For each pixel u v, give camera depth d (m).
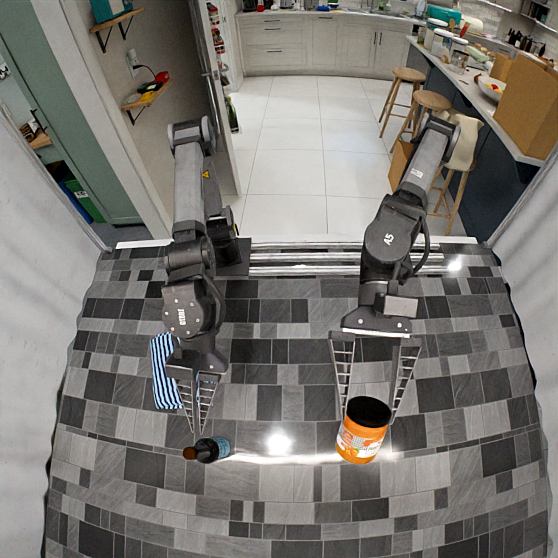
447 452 0.555
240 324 0.773
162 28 1.247
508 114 0.933
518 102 0.844
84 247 0.851
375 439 0.325
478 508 0.466
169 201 1.724
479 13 2.317
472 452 0.543
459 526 0.452
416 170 0.416
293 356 0.719
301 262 0.861
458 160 1.183
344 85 3.099
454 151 1.143
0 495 0.381
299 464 0.583
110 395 0.683
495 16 2.261
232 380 0.696
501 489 0.477
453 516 0.469
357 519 0.503
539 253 0.615
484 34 2.353
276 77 3.320
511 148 0.922
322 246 0.875
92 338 0.773
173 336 0.363
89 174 1.527
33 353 0.601
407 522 0.482
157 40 1.234
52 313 0.686
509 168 1.248
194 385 0.455
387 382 0.664
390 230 0.322
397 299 0.300
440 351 0.688
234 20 2.617
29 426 0.540
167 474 0.578
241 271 0.827
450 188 2.004
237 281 0.842
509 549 0.385
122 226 2.048
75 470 0.571
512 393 0.599
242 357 0.726
